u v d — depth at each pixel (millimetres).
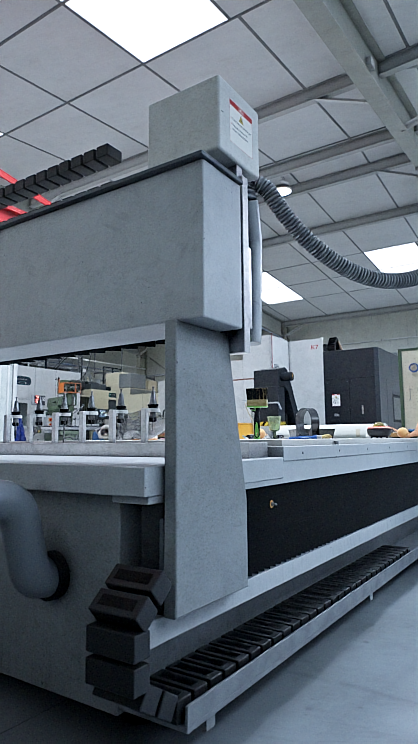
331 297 14840
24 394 10935
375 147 8169
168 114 1733
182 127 1694
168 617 1353
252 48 5710
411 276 2030
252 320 1859
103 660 1222
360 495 2699
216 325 1525
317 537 2231
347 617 2450
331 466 2387
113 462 1648
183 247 1475
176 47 5614
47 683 1537
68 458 2036
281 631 1739
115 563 1442
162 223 1526
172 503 1382
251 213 1881
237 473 1633
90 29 5289
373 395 8915
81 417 2395
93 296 1653
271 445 2075
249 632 1727
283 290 14462
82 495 1536
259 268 1903
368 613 2504
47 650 1551
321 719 1563
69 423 10211
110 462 1650
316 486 2295
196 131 1661
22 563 1438
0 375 4943
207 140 1633
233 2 5032
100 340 1742
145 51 5670
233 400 1647
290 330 17500
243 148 1730
